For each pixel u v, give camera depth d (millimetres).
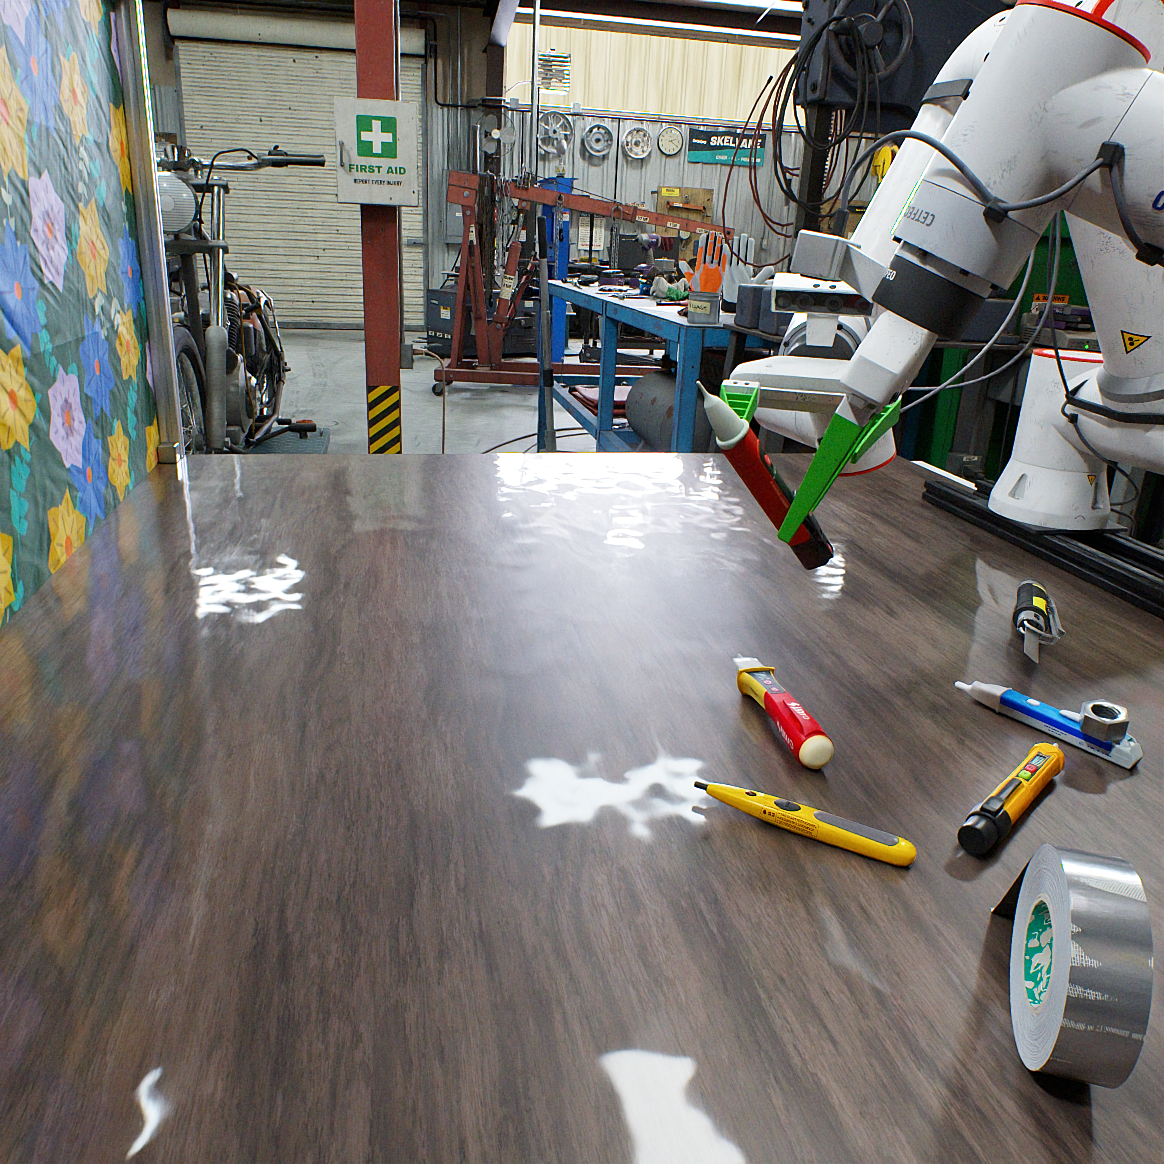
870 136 11084
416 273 10403
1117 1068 376
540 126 10187
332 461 1470
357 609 903
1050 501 1160
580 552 1098
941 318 545
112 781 607
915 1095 407
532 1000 449
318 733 678
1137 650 894
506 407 6153
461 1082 403
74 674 746
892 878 550
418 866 541
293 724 688
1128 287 932
